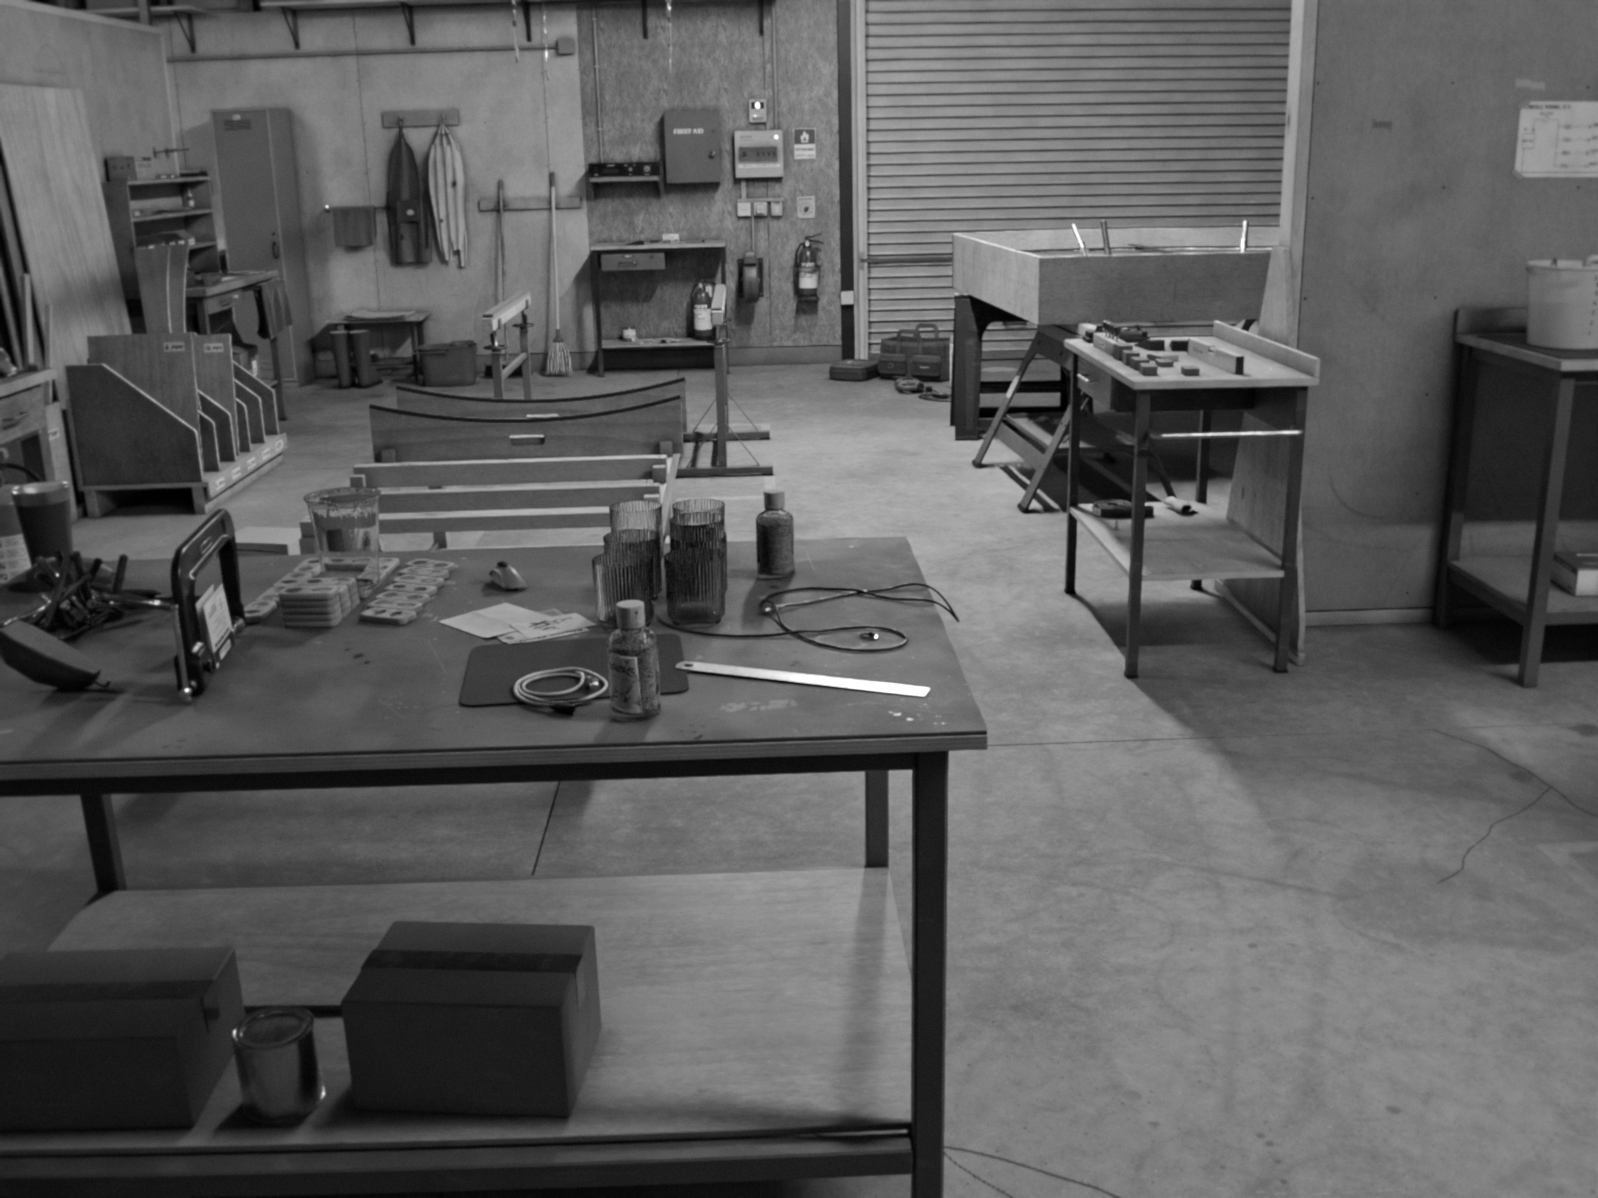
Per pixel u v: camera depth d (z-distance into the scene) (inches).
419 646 80.84
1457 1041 96.92
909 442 298.36
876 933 96.16
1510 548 178.87
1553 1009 100.07
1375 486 176.00
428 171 391.40
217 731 69.32
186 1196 75.12
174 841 130.00
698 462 283.67
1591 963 105.52
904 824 130.75
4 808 137.17
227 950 84.50
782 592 88.95
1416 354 171.59
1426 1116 89.48
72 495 246.76
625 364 408.21
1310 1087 92.72
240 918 99.44
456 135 389.05
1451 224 167.41
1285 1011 101.04
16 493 93.23
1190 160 396.83
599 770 69.12
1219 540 175.07
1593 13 161.19
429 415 178.81
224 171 372.42
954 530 229.76
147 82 309.37
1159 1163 86.18
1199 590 196.58
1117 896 117.31
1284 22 387.03
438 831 131.19
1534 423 174.48
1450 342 171.33
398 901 101.47
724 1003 88.59
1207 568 163.73
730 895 101.50
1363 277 168.81
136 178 288.29
